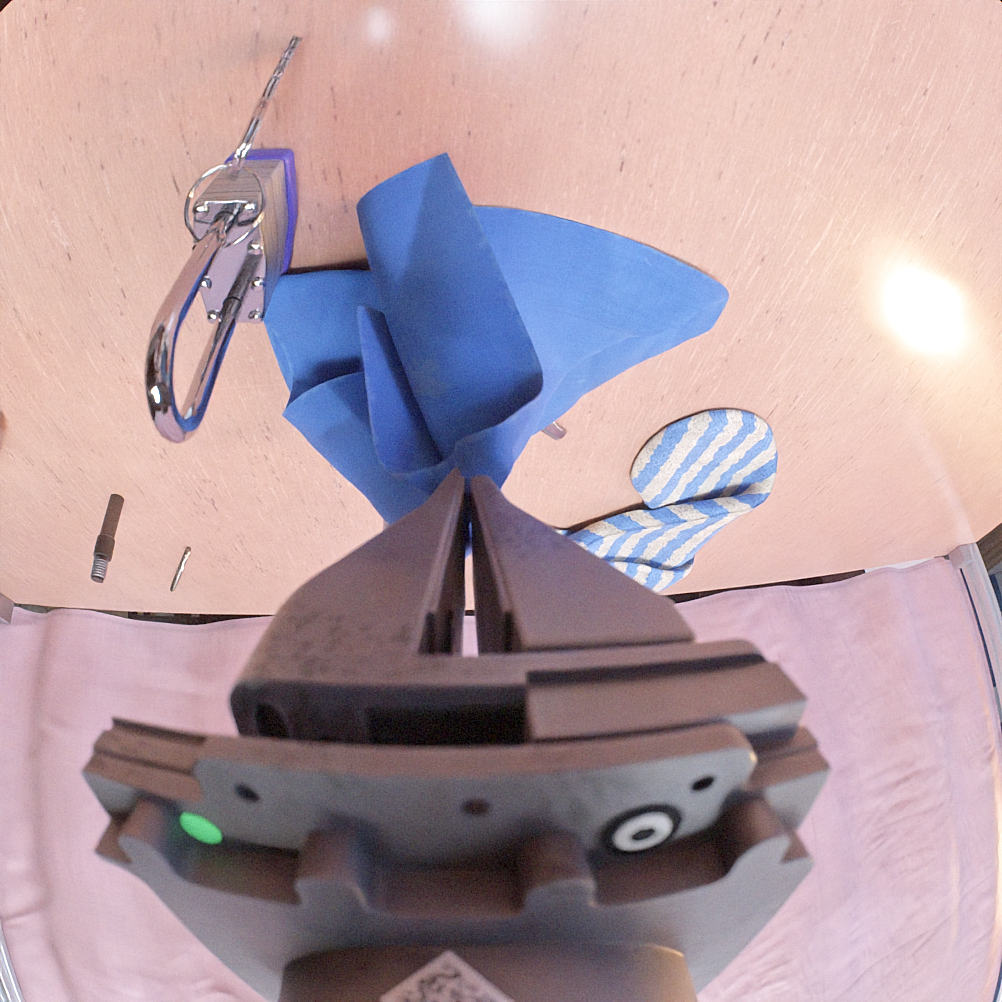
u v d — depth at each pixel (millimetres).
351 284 147
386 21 85
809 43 85
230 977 256
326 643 52
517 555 76
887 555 499
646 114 116
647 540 334
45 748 309
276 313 158
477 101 111
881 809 400
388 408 131
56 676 348
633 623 57
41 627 387
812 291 176
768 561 443
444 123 116
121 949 232
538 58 100
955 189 118
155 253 131
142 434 206
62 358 154
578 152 127
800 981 277
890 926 315
